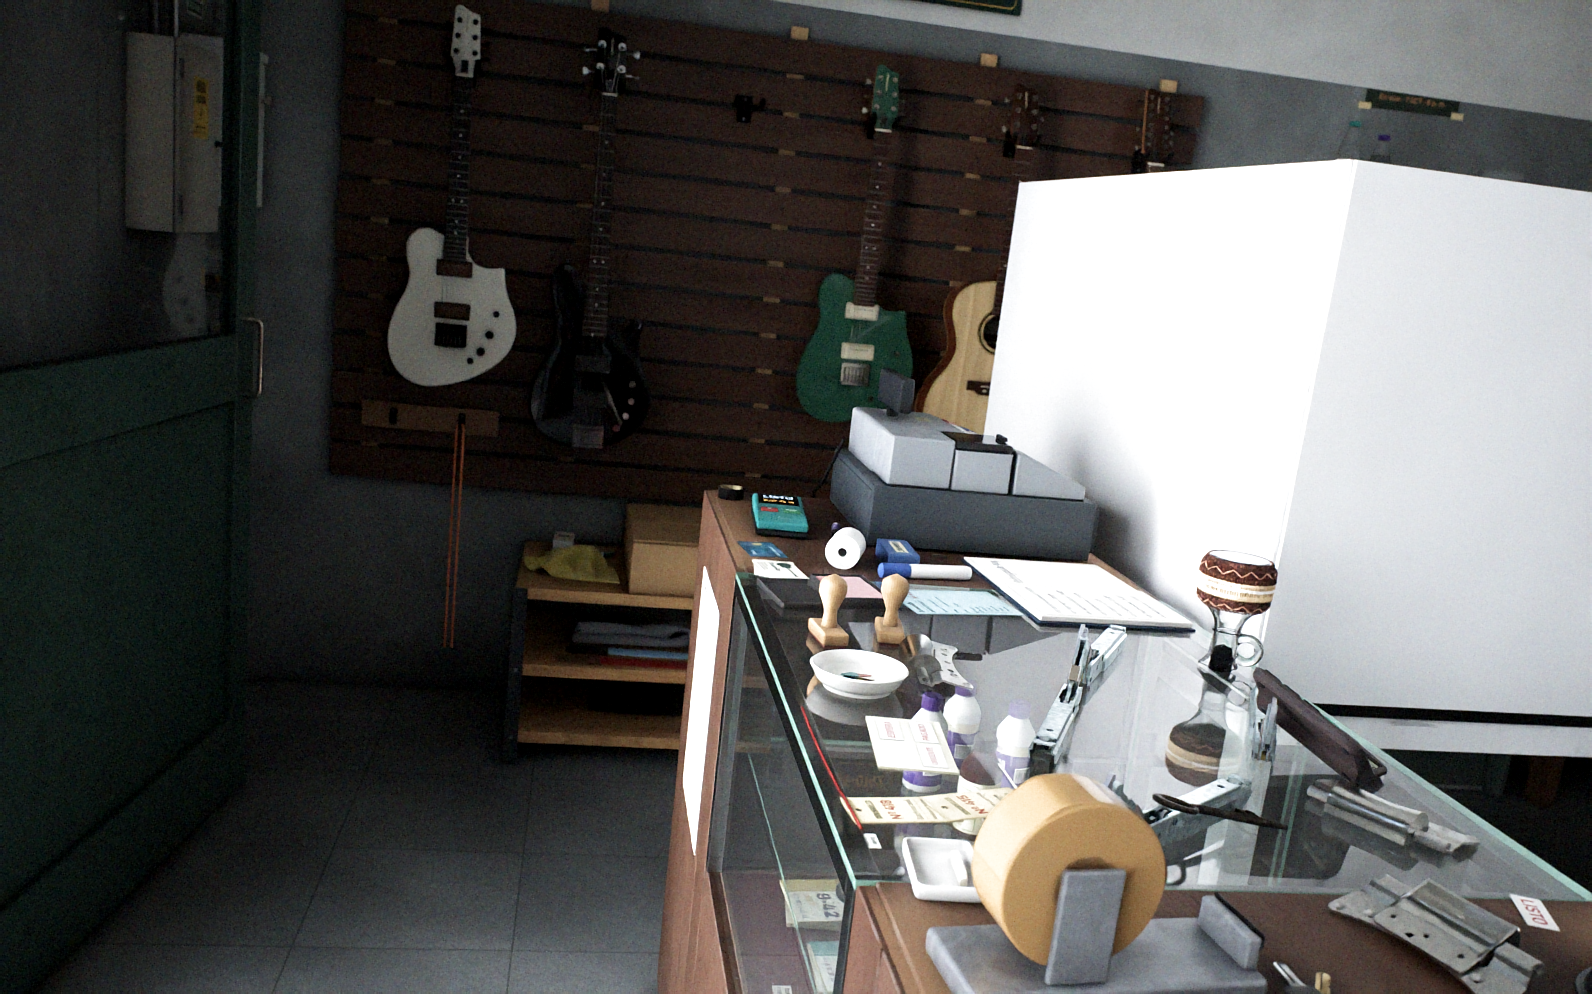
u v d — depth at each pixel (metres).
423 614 3.730
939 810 1.044
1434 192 1.635
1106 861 0.779
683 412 3.676
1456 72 3.836
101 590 2.317
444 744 3.414
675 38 3.447
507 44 3.388
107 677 2.373
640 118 3.479
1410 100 3.834
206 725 2.840
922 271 3.689
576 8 3.394
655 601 3.302
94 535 2.272
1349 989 0.849
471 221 3.473
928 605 1.660
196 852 2.730
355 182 3.407
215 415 2.716
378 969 2.392
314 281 3.482
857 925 0.903
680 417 3.678
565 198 3.496
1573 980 0.894
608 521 3.752
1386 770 1.233
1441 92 3.843
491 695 3.793
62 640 2.202
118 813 2.444
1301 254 1.702
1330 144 3.828
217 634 2.847
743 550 1.840
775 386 3.699
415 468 3.597
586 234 3.526
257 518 3.599
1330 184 1.649
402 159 3.412
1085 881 0.766
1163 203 2.110
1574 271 1.694
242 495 2.867
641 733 3.402
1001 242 3.705
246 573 2.937
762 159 3.552
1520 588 1.790
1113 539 2.206
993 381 2.872
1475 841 1.095
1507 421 1.727
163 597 2.565
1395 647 1.777
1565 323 1.709
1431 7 3.780
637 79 3.363
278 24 3.329
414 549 3.685
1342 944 0.907
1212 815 1.056
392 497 3.642
